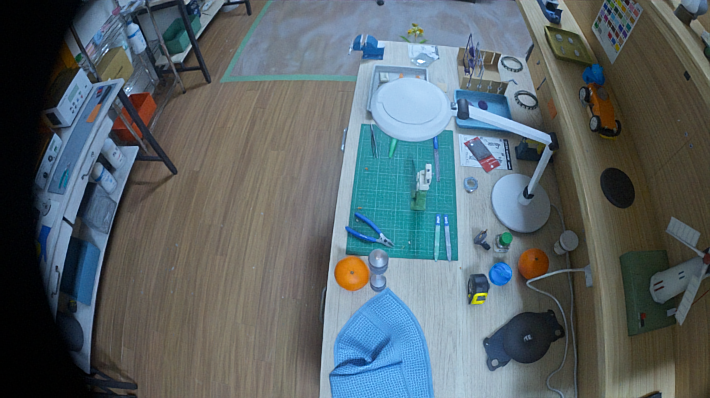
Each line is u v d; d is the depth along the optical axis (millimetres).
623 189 513
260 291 1387
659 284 392
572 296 763
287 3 2471
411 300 741
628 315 408
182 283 1343
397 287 753
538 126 1026
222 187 1612
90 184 1048
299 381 1216
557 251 795
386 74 1047
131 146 1405
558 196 907
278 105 1900
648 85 520
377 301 731
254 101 1905
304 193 1641
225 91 1935
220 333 1263
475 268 789
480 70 1015
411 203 847
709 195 365
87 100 930
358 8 2458
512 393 646
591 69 648
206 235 1478
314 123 1852
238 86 1960
